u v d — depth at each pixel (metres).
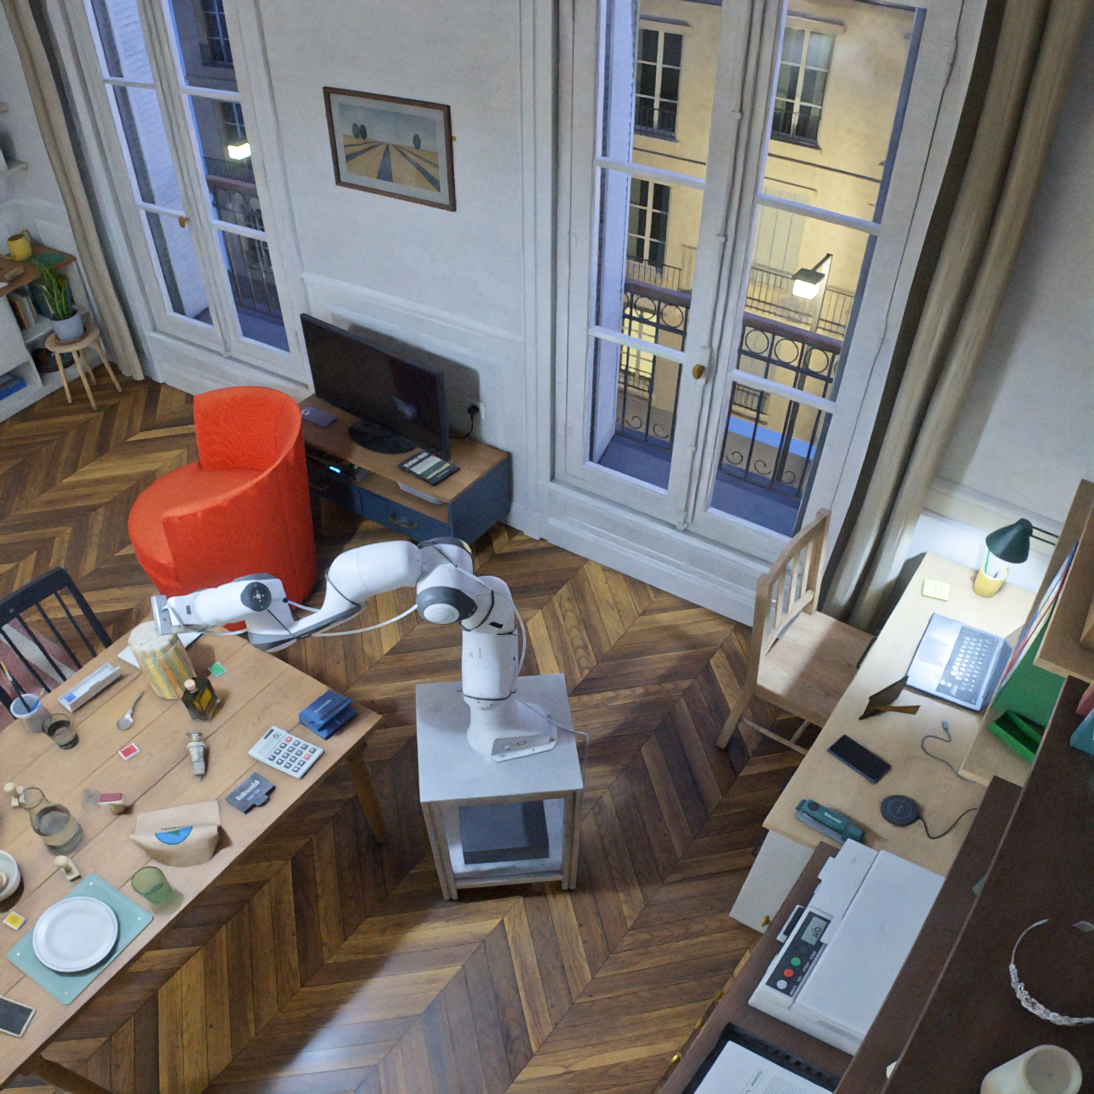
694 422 3.168
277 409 3.398
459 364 3.575
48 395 4.850
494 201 2.958
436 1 2.534
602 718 3.349
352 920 2.784
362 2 2.662
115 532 4.050
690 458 3.268
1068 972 1.050
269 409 3.428
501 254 3.098
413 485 3.570
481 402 3.643
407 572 1.904
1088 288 2.121
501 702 2.132
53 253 4.568
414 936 2.750
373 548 1.923
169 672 2.405
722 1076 1.739
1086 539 1.682
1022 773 1.744
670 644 3.598
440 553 1.965
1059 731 1.320
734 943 2.730
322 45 2.859
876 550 2.957
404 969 2.672
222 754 2.373
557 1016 2.569
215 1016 2.543
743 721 3.091
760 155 2.410
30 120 3.996
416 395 3.423
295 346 4.127
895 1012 1.332
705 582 3.650
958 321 2.288
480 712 2.290
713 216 2.613
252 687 2.533
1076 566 1.629
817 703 2.845
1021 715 1.825
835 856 2.113
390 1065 2.457
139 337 4.767
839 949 1.785
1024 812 1.222
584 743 3.271
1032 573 2.775
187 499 3.482
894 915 1.835
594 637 3.624
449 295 3.360
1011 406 2.461
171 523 3.018
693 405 3.120
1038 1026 1.003
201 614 1.936
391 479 3.624
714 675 3.488
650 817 3.056
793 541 2.717
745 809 3.074
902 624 2.707
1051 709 1.768
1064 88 1.745
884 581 2.965
